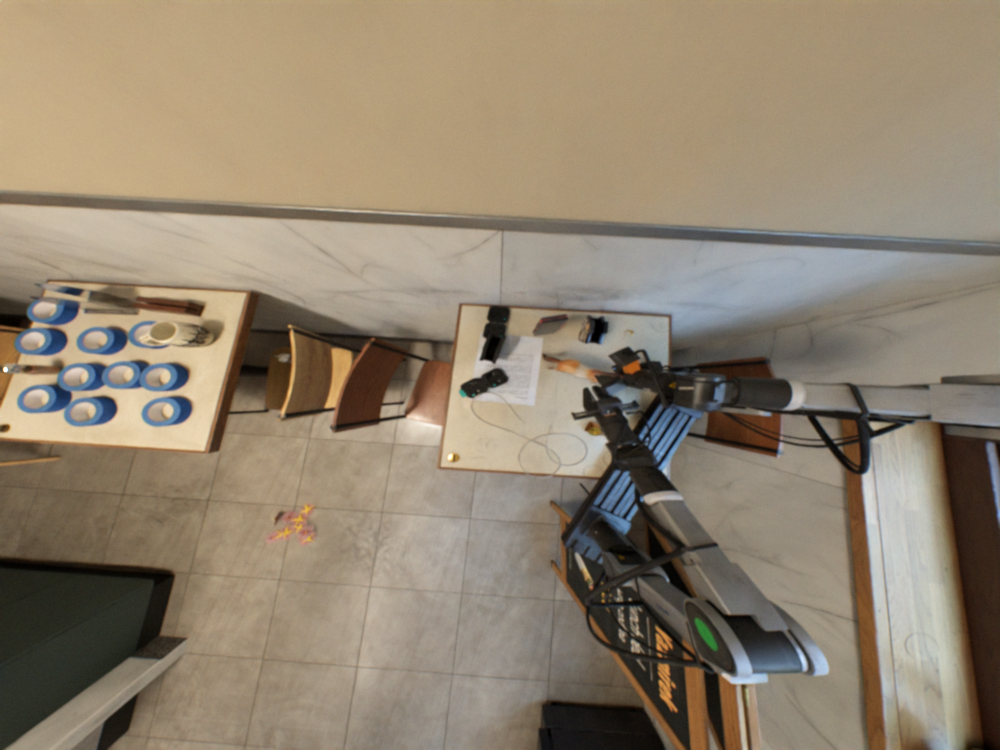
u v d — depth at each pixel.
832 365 0.664
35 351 0.678
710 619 0.236
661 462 0.618
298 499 1.351
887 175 0.262
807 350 0.722
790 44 0.171
